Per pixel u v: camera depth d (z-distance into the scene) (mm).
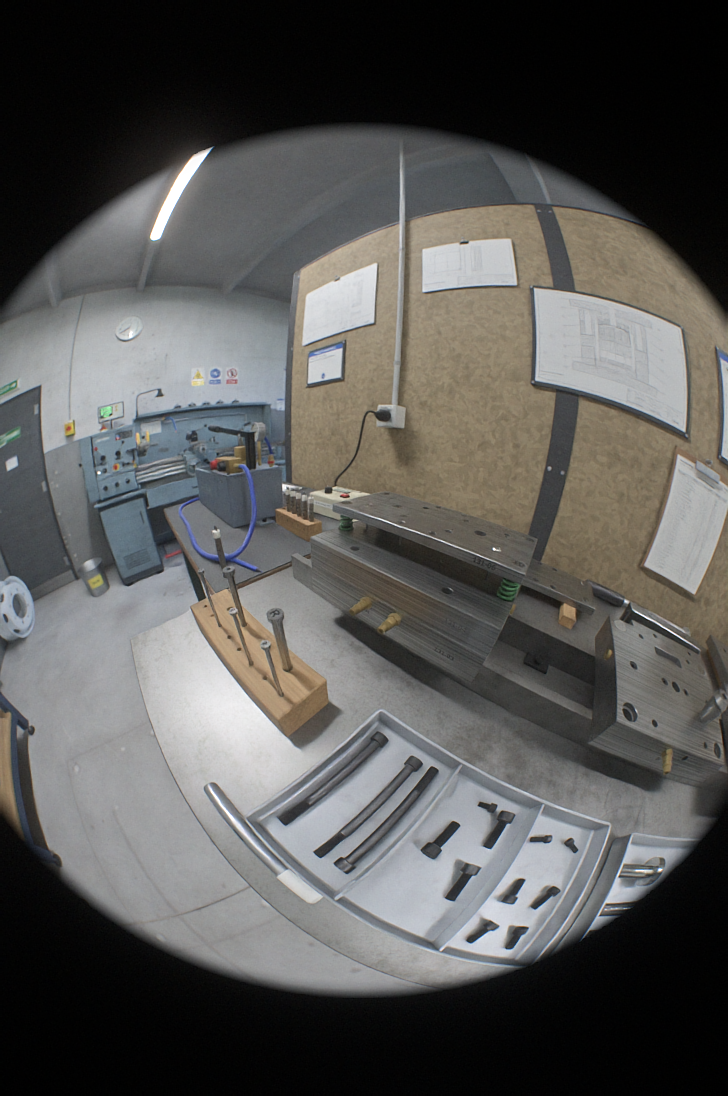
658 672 137
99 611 1240
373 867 87
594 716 155
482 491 642
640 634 198
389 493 393
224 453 1963
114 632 1121
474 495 663
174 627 322
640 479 324
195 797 128
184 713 207
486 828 117
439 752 182
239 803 137
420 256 383
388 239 383
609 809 79
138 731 664
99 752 472
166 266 640
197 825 413
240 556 531
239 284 1381
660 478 280
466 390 553
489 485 622
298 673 232
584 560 494
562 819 96
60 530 1235
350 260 510
